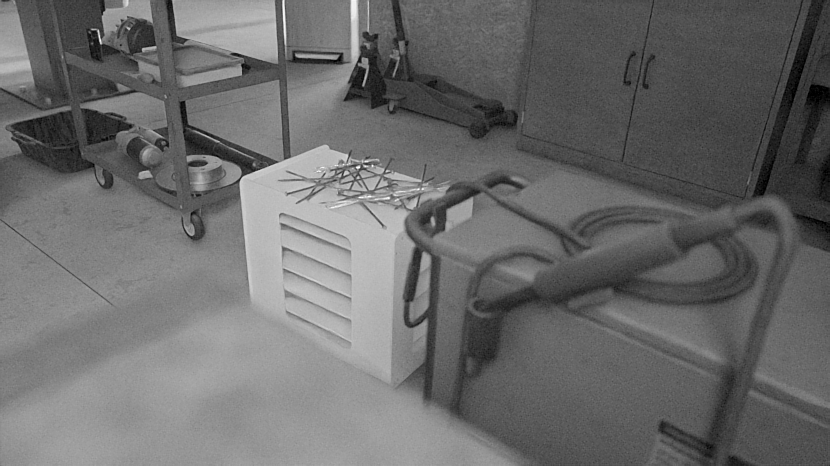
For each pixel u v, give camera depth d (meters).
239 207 2.370
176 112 1.886
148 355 0.257
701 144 2.453
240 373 0.250
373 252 1.413
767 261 0.756
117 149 2.362
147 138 2.376
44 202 2.347
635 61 2.508
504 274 0.726
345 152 2.884
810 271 0.739
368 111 3.406
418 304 1.608
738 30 2.245
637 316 0.648
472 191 0.936
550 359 0.724
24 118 3.117
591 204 0.874
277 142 2.962
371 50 3.394
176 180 1.986
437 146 2.992
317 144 2.958
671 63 2.424
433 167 2.770
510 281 0.724
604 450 0.718
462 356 0.791
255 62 2.218
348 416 0.232
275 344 0.266
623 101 2.592
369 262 1.432
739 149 2.372
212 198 2.086
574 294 0.627
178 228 2.214
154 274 1.956
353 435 0.224
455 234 0.785
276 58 4.321
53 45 3.275
